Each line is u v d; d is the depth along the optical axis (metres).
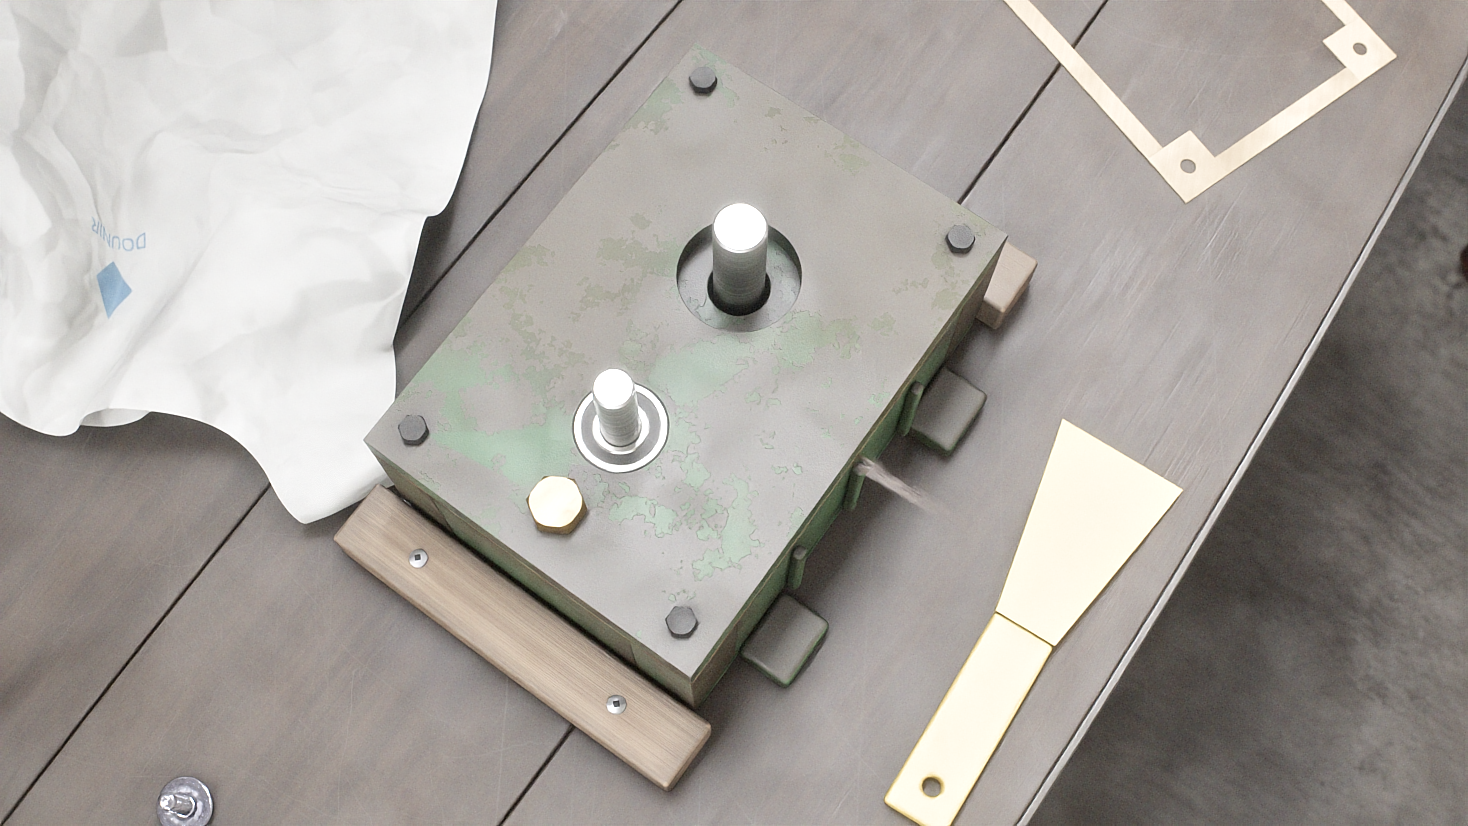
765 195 0.589
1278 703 1.459
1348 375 1.580
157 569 0.626
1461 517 1.525
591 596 0.534
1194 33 0.718
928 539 0.631
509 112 0.701
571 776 0.597
